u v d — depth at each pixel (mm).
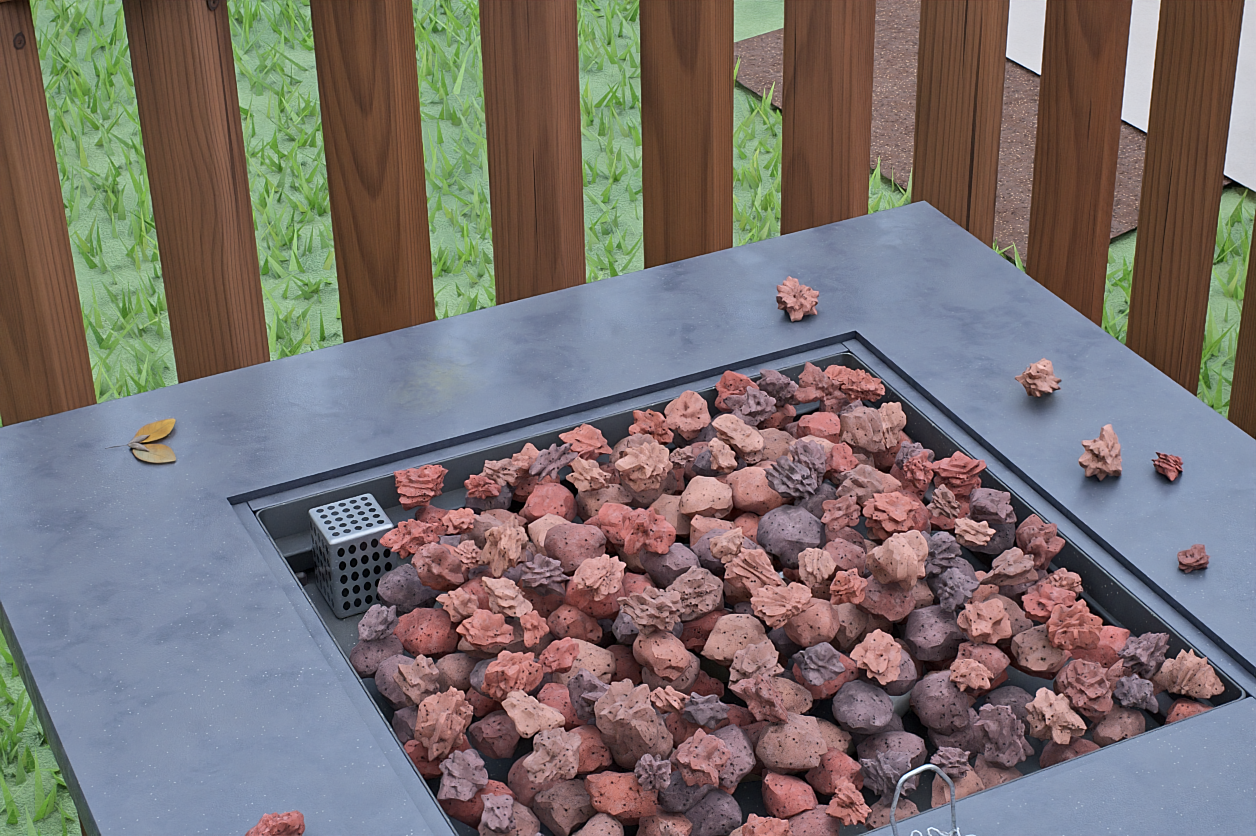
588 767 1294
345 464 1557
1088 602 1459
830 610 1365
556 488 1511
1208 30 2178
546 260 1917
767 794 1293
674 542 1536
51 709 1337
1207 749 1282
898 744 1318
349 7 1736
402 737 1355
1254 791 1251
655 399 1633
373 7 1725
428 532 1447
